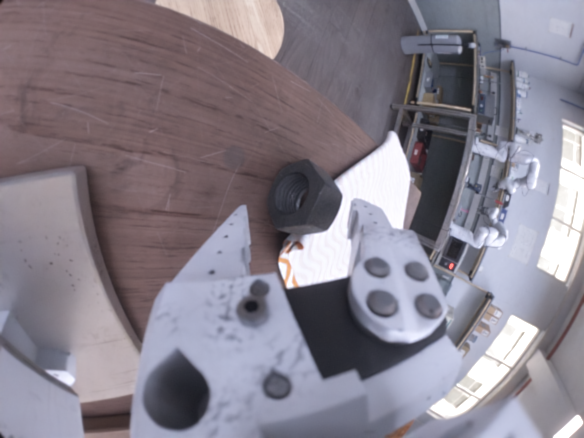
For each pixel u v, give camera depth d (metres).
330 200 0.104
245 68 0.083
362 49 1.044
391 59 1.300
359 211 0.091
